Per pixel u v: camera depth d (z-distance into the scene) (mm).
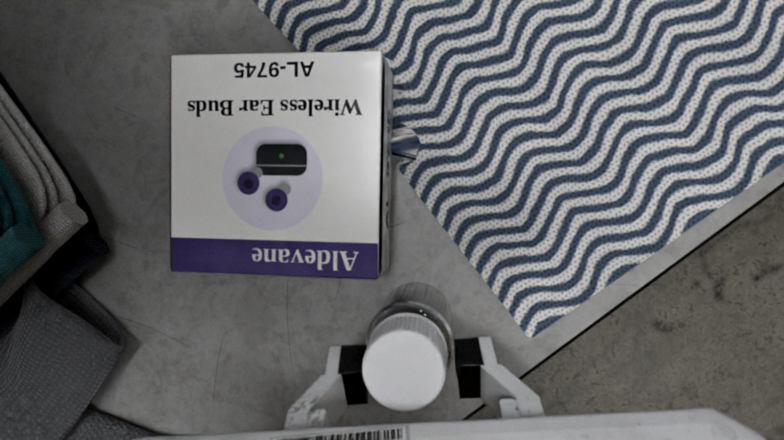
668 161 248
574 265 255
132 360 287
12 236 225
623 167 250
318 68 226
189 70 234
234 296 278
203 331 281
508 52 255
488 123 258
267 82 229
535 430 151
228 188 234
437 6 259
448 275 264
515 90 255
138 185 283
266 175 231
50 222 246
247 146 232
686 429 146
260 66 229
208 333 281
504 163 257
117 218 285
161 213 282
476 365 188
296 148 229
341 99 225
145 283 285
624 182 250
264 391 278
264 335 277
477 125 258
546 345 259
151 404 287
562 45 252
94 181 286
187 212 237
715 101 244
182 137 236
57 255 269
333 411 191
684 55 245
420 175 262
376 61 222
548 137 254
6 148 249
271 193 231
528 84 255
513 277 259
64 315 265
